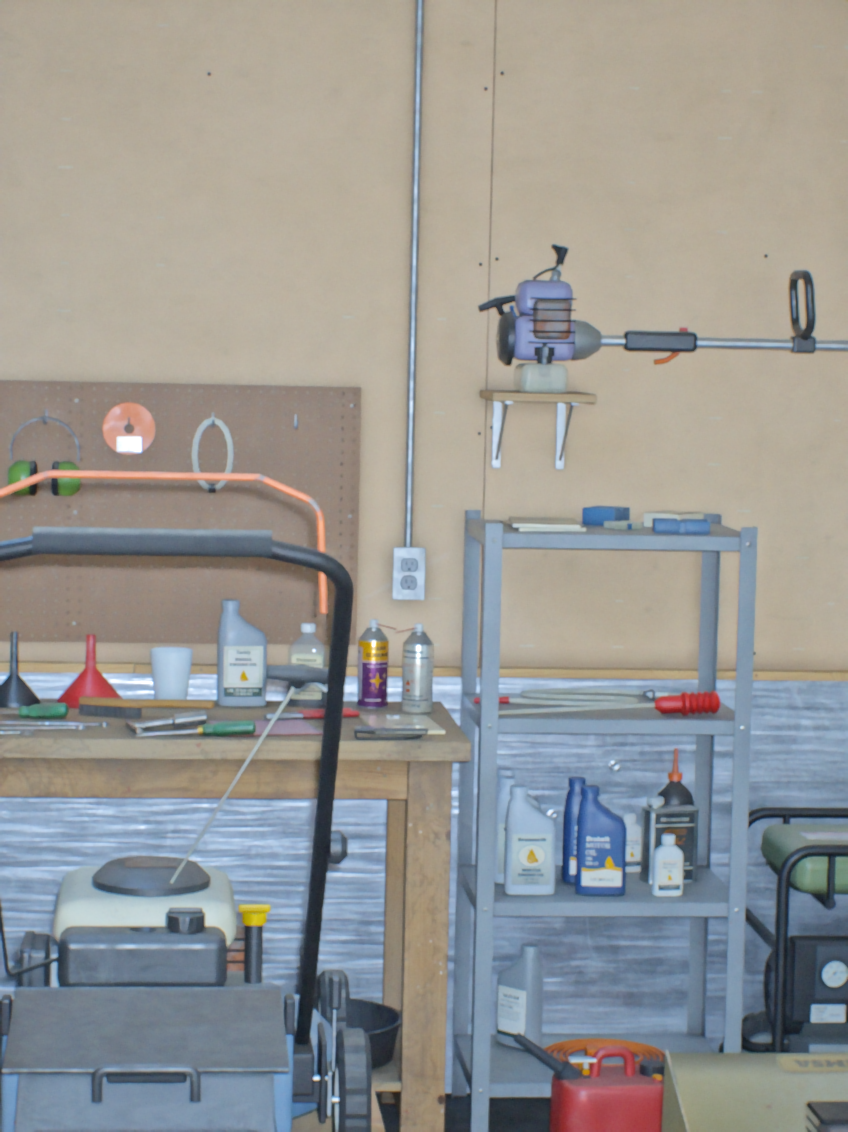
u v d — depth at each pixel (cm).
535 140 591.6
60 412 584.9
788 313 600.0
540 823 567.2
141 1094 337.6
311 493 591.3
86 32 580.9
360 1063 380.8
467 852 600.3
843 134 597.7
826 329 601.1
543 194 592.8
